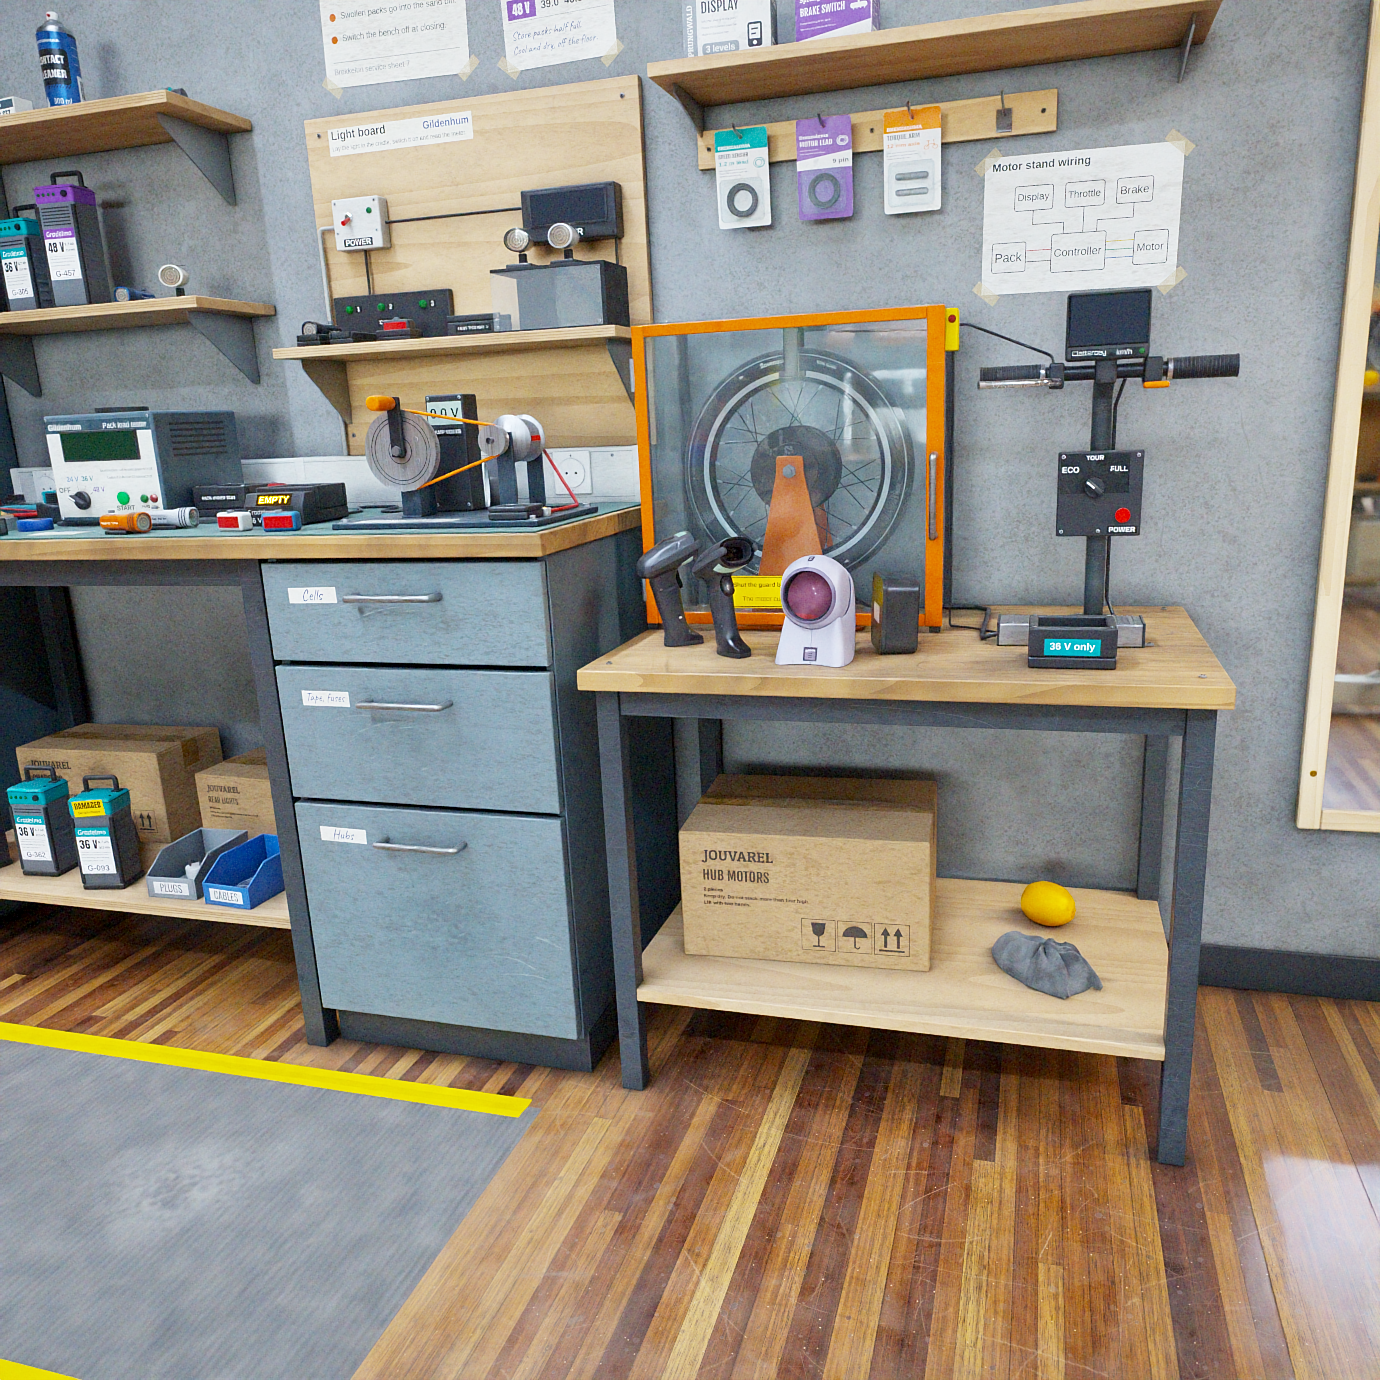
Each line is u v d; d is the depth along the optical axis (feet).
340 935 6.159
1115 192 5.811
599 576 5.962
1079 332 5.326
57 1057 6.445
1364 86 5.365
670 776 7.233
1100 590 5.803
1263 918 6.516
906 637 5.259
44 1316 4.534
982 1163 5.211
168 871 6.986
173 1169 5.411
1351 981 6.436
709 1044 6.297
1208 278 5.791
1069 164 5.840
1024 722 4.849
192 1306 4.552
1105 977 5.659
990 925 6.277
